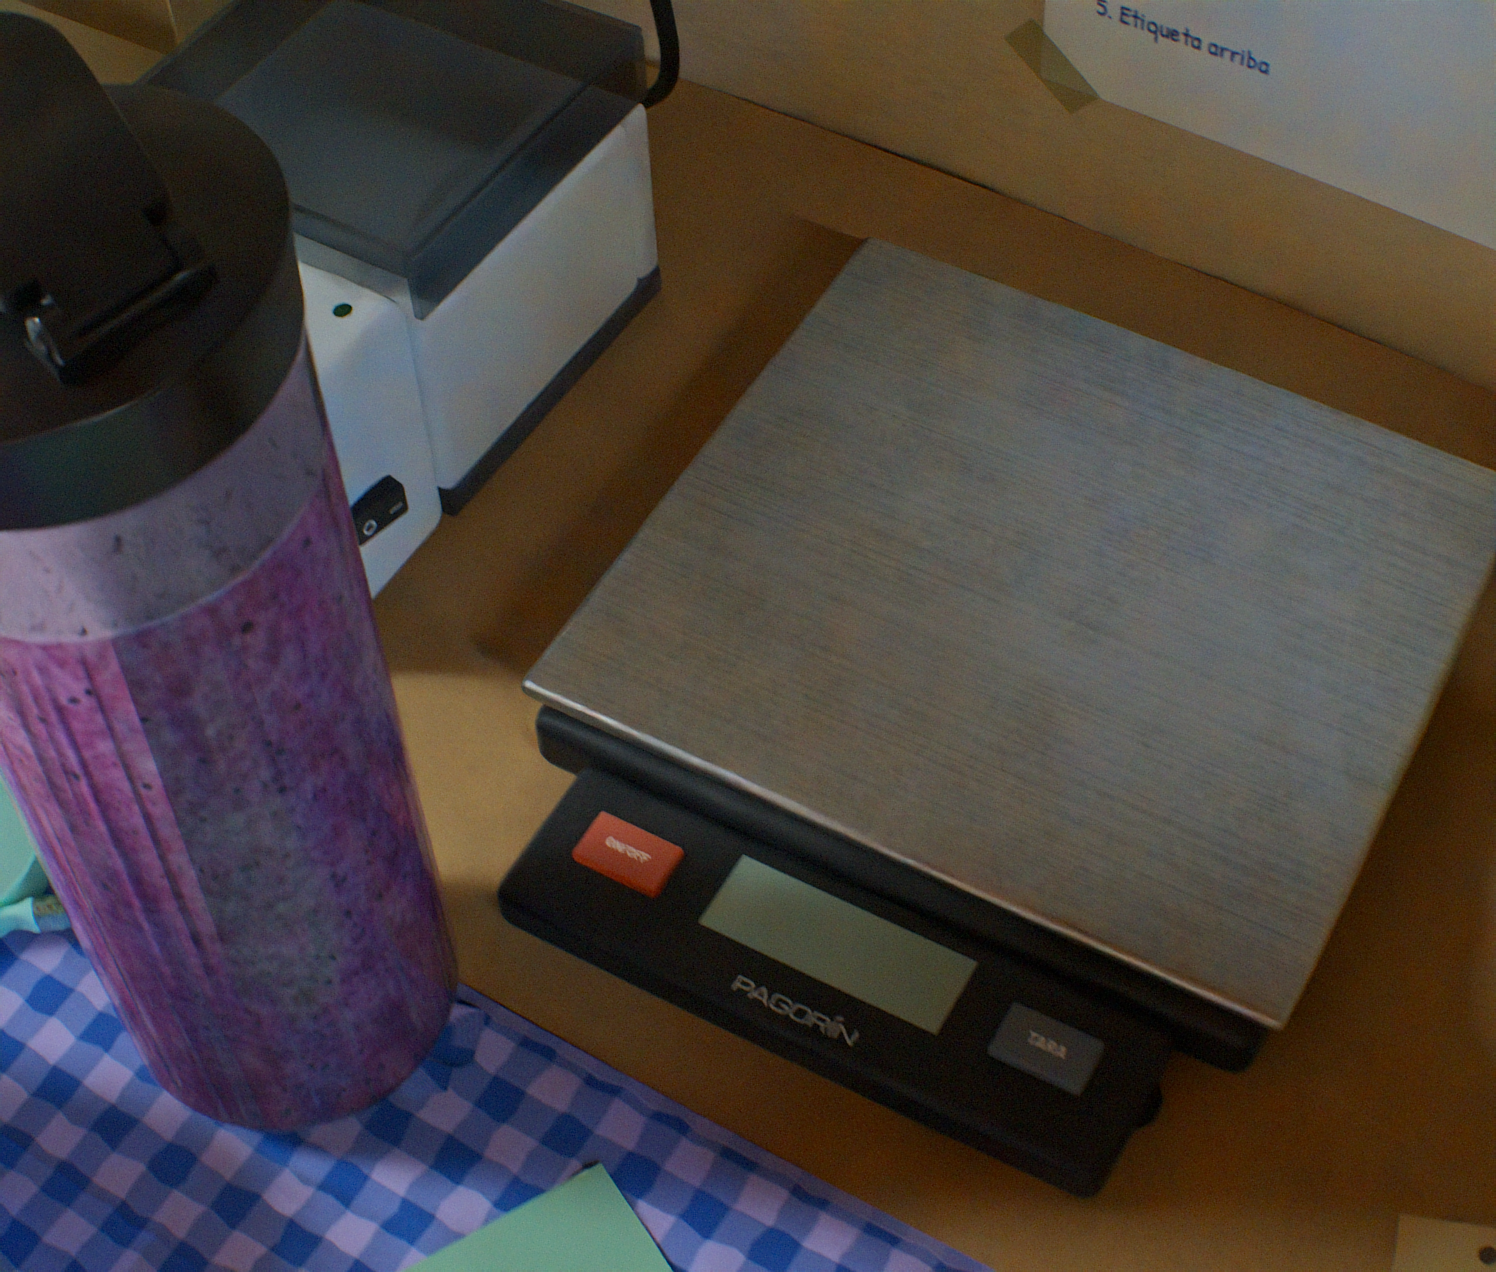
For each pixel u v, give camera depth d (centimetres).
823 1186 59.1
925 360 72.8
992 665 65.4
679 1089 61.2
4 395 38.7
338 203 71.5
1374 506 68.6
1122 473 69.7
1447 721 67.7
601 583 67.7
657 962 61.2
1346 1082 60.5
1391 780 62.5
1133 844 61.6
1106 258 80.3
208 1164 59.8
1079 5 74.6
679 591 67.4
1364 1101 60.2
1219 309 78.6
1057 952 60.5
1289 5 69.9
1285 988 58.7
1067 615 66.4
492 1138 60.2
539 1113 60.6
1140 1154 59.5
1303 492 69.0
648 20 86.6
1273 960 59.2
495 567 72.5
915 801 62.6
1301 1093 60.4
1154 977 59.4
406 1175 59.6
